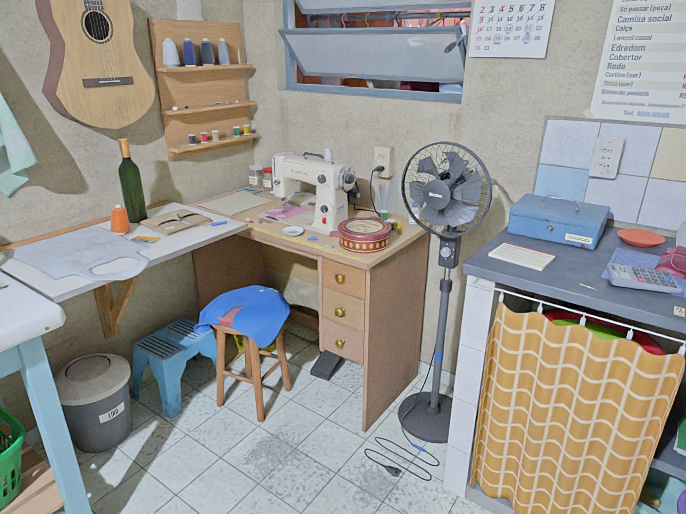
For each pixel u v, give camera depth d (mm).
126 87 1735
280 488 1693
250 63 2261
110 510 1619
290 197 2221
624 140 1450
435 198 1486
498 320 1314
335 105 2059
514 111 1639
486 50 1613
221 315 1842
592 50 1455
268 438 1902
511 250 1369
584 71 1484
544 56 1519
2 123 1450
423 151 1887
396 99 1881
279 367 2312
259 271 2624
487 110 1690
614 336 1557
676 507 1563
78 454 1835
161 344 2033
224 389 2168
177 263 2223
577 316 1635
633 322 1641
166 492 1680
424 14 2176
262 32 2159
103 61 1651
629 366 1143
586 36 1452
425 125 1846
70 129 1710
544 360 1246
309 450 1847
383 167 1960
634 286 1167
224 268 2406
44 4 1507
